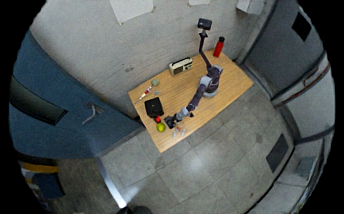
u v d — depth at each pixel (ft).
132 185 3.939
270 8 1.861
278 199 1.897
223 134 4.574
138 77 2.750
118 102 3.089
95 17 0.959
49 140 1.303
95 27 1.097
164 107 2.676
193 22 2.071
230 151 4.269
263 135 4.344
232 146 4.341
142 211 3.080
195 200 3.581
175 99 2.737
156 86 2.905
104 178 4.023
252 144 4.261
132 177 4.082
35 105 1.008
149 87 2.907
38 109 1.129
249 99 5.103
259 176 3.606
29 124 0.662
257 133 4.422
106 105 1.928
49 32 0.536
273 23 2.463
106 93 2.466
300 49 1.848
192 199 3.611
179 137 2.400
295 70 2.714
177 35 2.229
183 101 2.706
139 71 2.586
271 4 1.635
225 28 2.776
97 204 3.397
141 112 2.661
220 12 2.051
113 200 3.594
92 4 0.746
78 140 2.153
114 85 2.436
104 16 1.040
